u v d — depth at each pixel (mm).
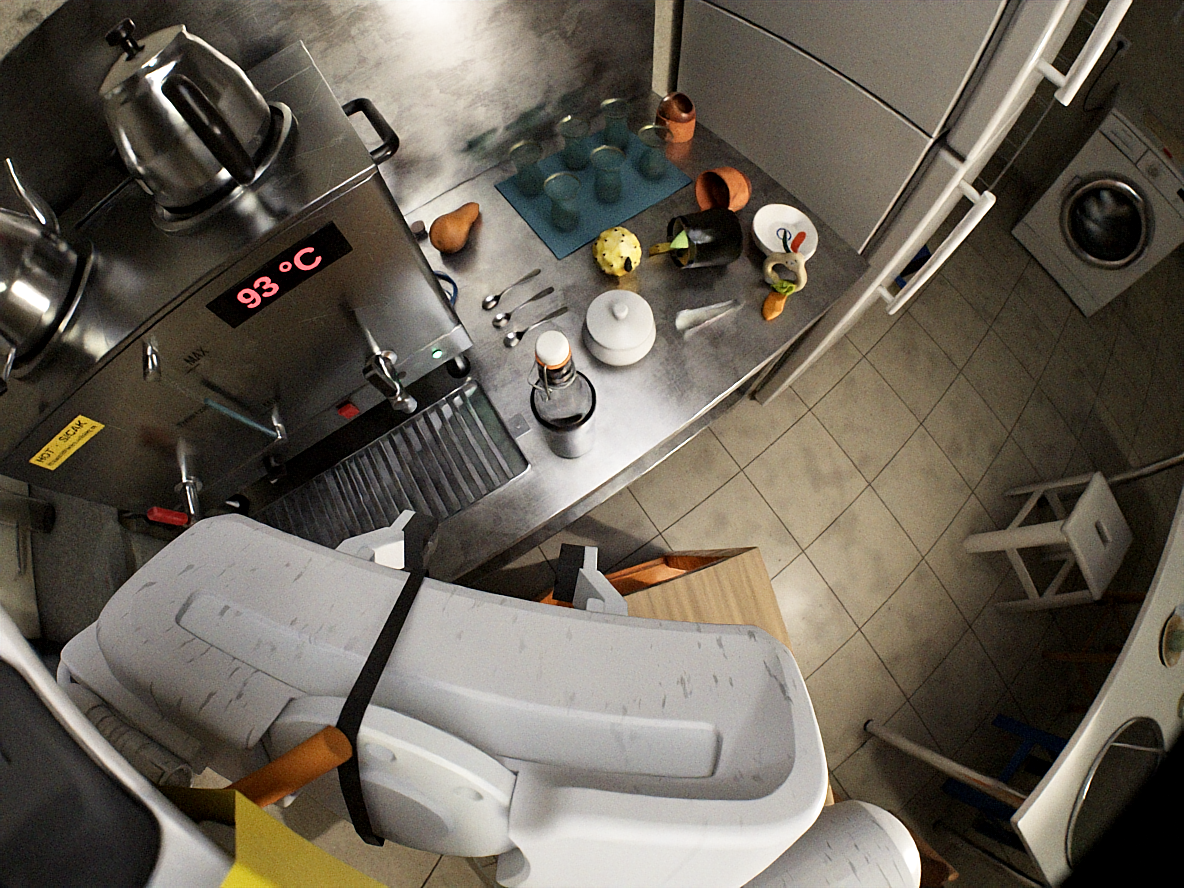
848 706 888
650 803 54
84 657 71
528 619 114
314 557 126
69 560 540
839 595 1059
